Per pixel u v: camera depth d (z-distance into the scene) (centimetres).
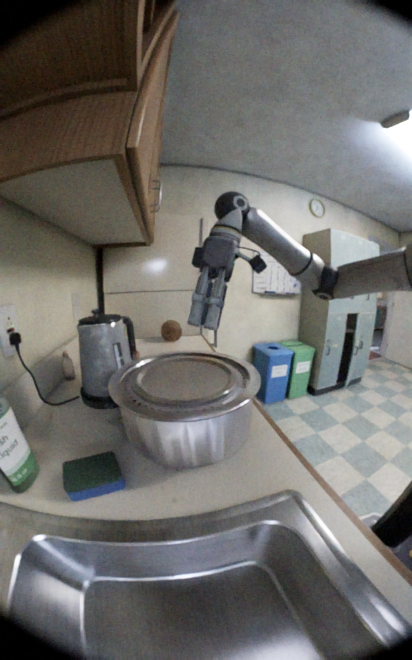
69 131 16.9
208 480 26.9
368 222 236.1
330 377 208.0
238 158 147.1
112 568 14.3
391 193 150.5
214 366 45.8
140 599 11.7
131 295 107.2
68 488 18.0
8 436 16.4
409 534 28.2
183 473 28.0
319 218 211.2
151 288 109.7
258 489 25.0
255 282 204.8
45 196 29.8
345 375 231.4
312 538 15.4
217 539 17.7
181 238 108.0
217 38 27.8
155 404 29.8
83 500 19.1
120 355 46.3
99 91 15.1
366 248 187.0
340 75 38.7
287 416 178.2
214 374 41.7
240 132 108.7
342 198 200.8
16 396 29.6
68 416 38.0
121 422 39.6
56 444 28.5
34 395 36.9
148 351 87.9
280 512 20.3
